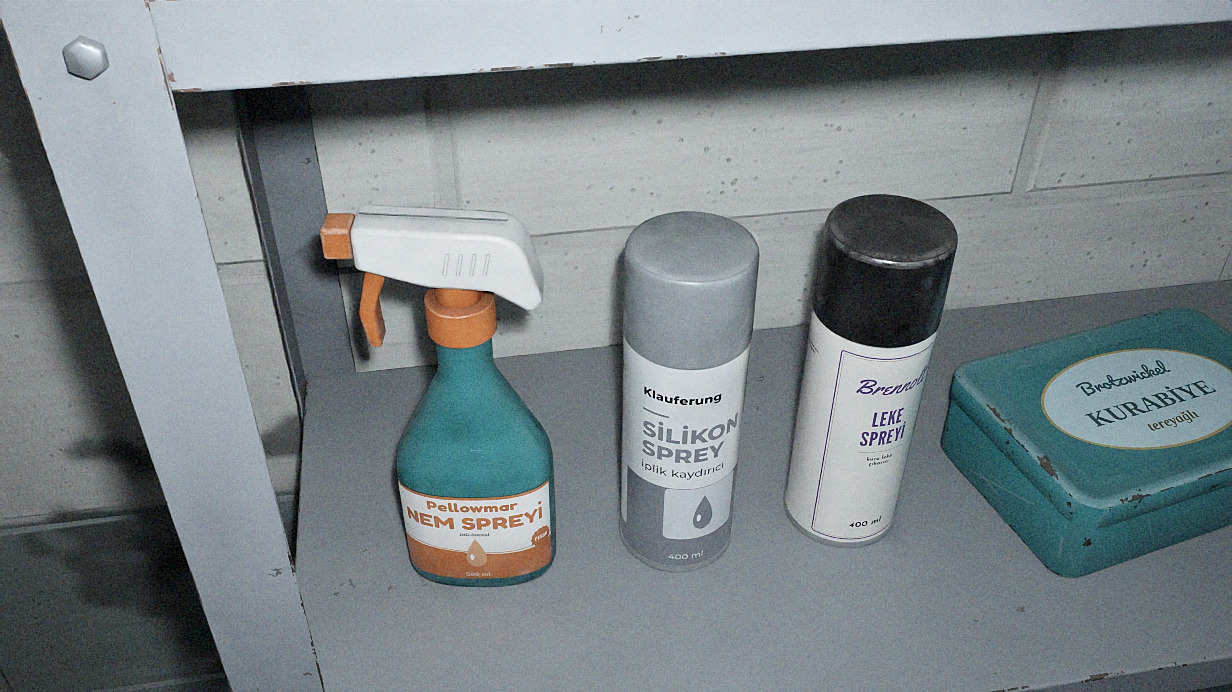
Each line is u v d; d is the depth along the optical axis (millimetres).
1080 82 737
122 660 911
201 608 891
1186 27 726
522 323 775
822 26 319
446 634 586
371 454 694
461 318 506
